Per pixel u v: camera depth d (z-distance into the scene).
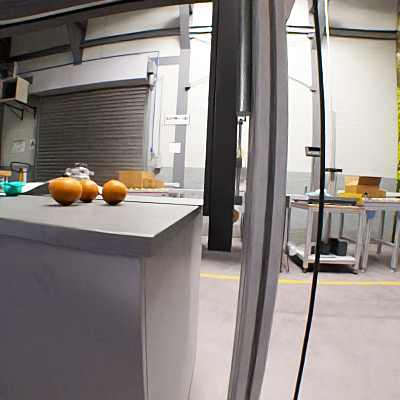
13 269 0.188
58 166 3.523
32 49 3.652
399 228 1.710
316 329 0.988
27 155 3.732
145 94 3.212
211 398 0.609
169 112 3.283
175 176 3.306
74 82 3.169
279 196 0.206
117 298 0.171
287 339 0.922
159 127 3.316
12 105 3.443
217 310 1.191
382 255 2.295
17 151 3.765
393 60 2.729
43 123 3.538
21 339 0.192
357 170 2.906
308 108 2.976
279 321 1.078
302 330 0.987
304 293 1.408
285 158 0.204
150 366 0.192
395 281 1.525
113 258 0.169
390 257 2.202
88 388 0.182
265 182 0.207
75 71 3.161
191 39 3.180
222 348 0.868
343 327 0.985
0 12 0.467
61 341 0.183
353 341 0.867
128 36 3.328
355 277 1.661
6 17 0.481
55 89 3.262
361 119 2.861
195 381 0.680
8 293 0.191
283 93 0.201
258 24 0.202
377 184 1.846
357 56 2.815
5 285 0.191
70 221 0.173
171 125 3.287
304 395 0.610
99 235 0.148
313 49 2.908
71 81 3.178
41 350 0.188
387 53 2.737
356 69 2.829
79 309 0.177
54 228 0.154
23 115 3.723
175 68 3.241
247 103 0.236
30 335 0.190
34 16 0.487
